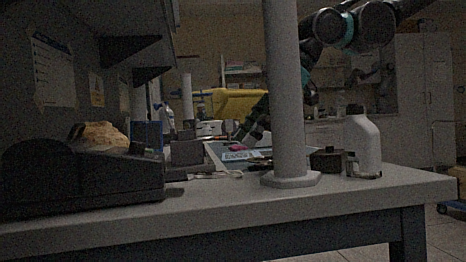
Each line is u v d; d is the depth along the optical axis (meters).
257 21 4.465
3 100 0.478
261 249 0.430
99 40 1.039
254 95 3.161
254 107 0.618
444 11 4.908
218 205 0.397
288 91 0.472
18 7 0.544
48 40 0.653
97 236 0.372
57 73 0.685
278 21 0.469
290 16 0.471
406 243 0.462
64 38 0.745
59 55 0.704
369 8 0.581
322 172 0.549
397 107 4.264
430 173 0.487
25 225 0.373
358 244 0.453
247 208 0.401
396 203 0.435
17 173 0.389
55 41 0.689
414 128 4.291
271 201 0.406
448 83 4.364
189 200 0.432
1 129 0.467
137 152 0.448
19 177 0.389
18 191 0.389
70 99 0.750
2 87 0.478
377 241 0.458
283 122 0.475
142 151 0.454
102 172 0.410
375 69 4.183
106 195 0.413
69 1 0.733
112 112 1.161
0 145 0.462
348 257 2.076
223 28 4.387
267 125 0.551
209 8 4.009
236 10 4.159
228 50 4.405
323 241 0.444
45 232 0.362
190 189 0.499
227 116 3.060
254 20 4.457
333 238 0.447
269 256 0.432
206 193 0.465
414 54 4.267
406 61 4.250
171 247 0.410
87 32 0.929
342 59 4.680
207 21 4.349
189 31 4.311
